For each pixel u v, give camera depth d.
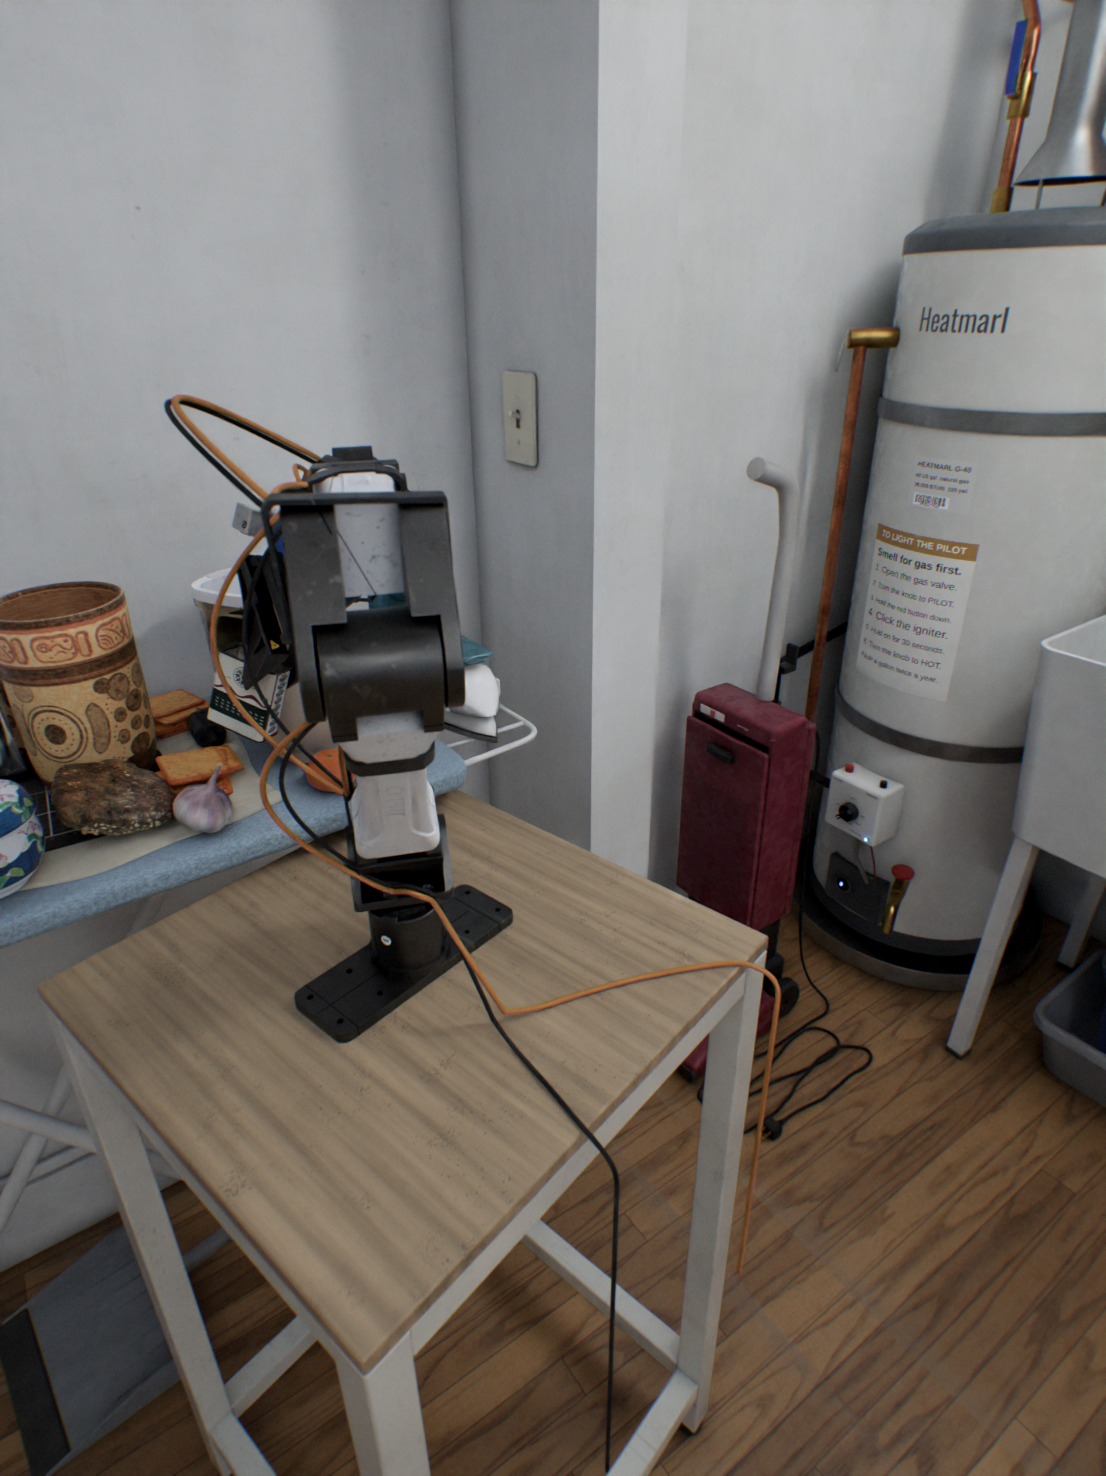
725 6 1.275
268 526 0.466
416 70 1.071
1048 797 1.360
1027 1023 1.745
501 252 1.112
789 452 1.695
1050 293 1.294
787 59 1.368
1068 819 1.344
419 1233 0.537
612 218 0.963
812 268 1.556
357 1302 0.501
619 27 0.889
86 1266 1.331
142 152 0.947
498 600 1.359
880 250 1.635
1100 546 1.463
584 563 1.144
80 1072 0.761
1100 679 1.236
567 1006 0.705
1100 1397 1.158
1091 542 1.453
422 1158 0.584
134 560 1.093
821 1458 1.105
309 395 1.140
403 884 0.692
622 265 0.992
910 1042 1.708
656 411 1.096
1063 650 1.350
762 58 1.341
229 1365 1.216
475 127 1.087
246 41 0.963
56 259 0.938
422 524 0.479
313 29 0.995
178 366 1.042
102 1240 1.334
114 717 0.893
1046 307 1.303
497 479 1.266
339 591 0.469
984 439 1.412
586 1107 0.618
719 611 1.747
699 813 1.662
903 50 1.492
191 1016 0.704
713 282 1.443
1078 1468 1.090
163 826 0.863
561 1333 1.244
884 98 1.507
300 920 0.810
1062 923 2.015
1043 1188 1.427
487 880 0.860
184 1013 0.708
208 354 1.055
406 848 0.674
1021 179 1.402
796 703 2.013
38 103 0.884
